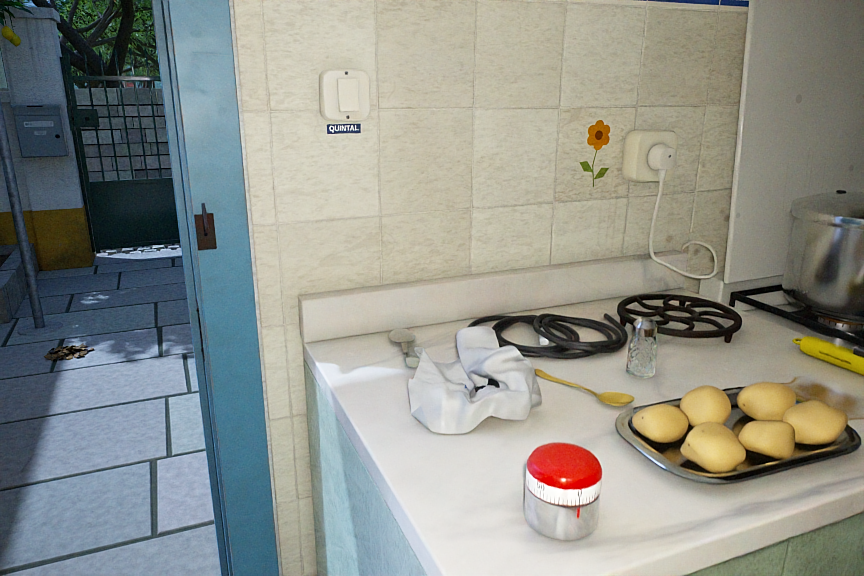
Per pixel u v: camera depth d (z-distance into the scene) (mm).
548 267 1071
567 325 997
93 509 1965
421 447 663
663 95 1080
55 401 2630
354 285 966
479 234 1023
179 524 1898
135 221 4702
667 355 888
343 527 824
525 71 972
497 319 1014
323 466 903
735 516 558
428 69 914
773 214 1135
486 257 1040
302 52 843
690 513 562
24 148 4100
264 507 1004
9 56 4032
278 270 915
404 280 996
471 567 499
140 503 1993
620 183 1099
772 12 1035
